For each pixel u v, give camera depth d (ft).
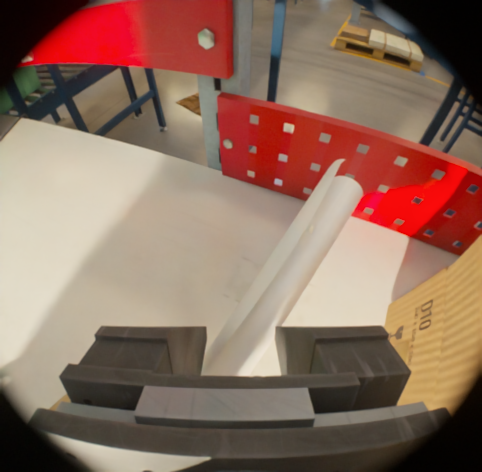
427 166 0.680
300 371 0.300
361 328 0.254
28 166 1.205
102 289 0.828
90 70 4.937
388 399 0.213
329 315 0.776
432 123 3.525
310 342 0.260
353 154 0.767
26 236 0.952
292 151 0.860
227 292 0.821
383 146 0.700
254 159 0.963
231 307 0.793
